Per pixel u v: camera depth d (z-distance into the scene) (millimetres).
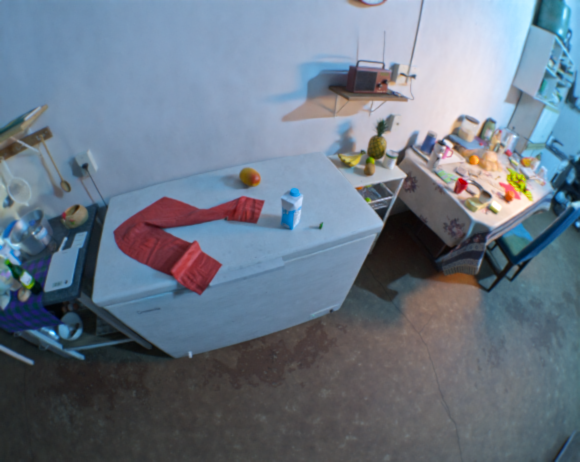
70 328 1118
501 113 1739
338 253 982
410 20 932
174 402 1162
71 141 841
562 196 2447
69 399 1016
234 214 951
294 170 1164
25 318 682
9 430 646
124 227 892
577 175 2190
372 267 1875
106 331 1181
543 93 1315
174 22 694
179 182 1095
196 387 1244
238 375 1317
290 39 903
